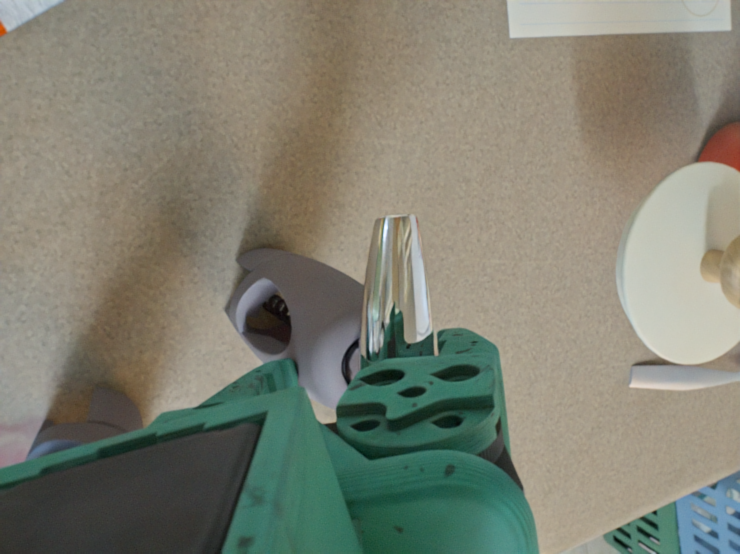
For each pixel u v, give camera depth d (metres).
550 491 0.345
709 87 0.355
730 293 0.224
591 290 0.340
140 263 0.253
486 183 0.308
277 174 0.269
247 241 0.268
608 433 0.356
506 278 0.319
